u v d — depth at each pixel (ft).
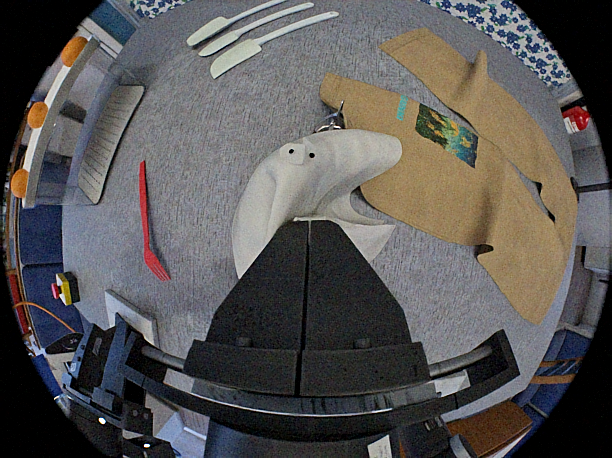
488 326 0.684
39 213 1.093
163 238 0.781
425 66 0.682
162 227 0.780
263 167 0.359
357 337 0.177
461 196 0.688
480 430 1.202
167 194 0.777
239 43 0.749
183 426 3.411
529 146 0.633
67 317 1.608
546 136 0.617
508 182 0.657
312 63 0.727
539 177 0.587
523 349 0.652
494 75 0.648
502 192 0.566
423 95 0.697
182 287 0.777
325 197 0.505
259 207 0.410
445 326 0.704
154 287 0.790
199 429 3.421
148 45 0.803
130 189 0.796
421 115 0.693
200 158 0.764
